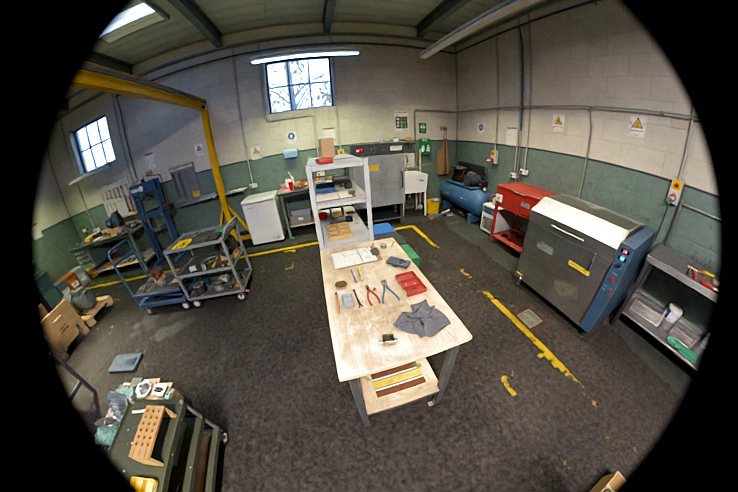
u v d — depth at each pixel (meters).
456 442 0.998
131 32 1.224
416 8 2.460
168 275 2.226
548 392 1.141
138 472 0.381
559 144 2.239
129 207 2.944
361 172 3.416
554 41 1.700
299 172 3.879
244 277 2.513
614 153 1.562
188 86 2.548
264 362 1.597
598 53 1.285
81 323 1.426
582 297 1.435
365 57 3.240
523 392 1.199
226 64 2.619
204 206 3.555
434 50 2.521
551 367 1.310
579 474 0.600
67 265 2.215
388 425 1.152
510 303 2.034
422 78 3.664
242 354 1.652
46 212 1.739
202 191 3.429
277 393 1.351
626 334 1.320
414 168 4.483
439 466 0.883
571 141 2.056
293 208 4.140
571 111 1.914
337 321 1.017
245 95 2.980
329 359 1.649
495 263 2.714
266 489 0.745
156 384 1.080
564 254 1.595
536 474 0.701
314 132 3.638
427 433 1.079
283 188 3.765
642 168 1.296
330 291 1.226
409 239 3.503
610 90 1.354
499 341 1.648
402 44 3.261
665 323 1.052
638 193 1.398
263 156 3.551
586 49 1.388
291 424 1.146
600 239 1.244
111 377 1.118
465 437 1.016
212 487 0.608
